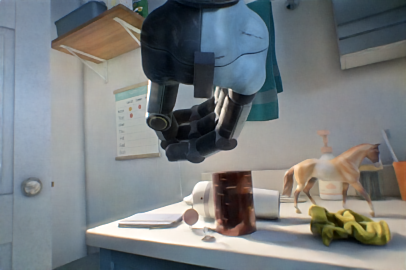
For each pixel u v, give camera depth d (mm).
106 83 1415
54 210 1291
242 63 204
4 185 854
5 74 898
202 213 594
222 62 190
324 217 426
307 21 882
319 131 738
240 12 195
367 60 742
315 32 867
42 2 994
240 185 472
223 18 186
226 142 264
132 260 531
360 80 789
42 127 937
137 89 1278
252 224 474
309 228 472
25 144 898
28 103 920
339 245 377
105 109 1405
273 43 874
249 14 204
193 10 184
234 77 204
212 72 178
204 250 417
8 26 915
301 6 896
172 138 305
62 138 1375
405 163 634
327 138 757
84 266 1236
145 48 213
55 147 1336
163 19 201
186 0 181
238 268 385
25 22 949
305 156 859
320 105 845
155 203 1181
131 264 531
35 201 893
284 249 378
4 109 882
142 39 212
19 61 921
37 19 975
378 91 764
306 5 887
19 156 883
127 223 580
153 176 1197
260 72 208
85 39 1174
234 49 195
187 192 1094
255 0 895
